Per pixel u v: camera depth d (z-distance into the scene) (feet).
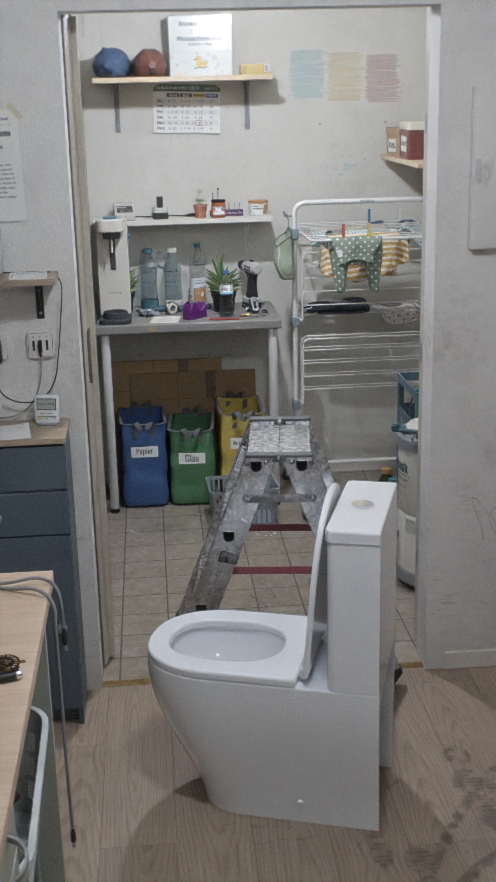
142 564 15.060
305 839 9.431
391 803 9.878
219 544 11.408
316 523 11.305
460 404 11.346
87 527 11.384
